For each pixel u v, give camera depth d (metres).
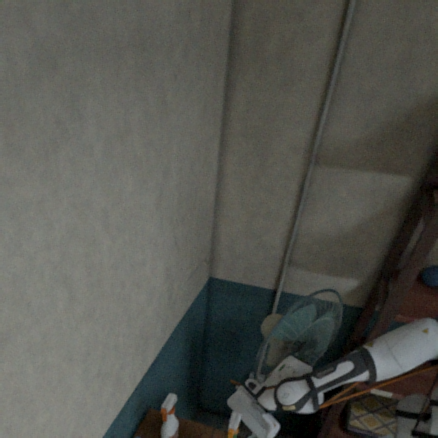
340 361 0.903
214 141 1.230
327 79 1.084
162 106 0.833
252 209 1.419
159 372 1.399
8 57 0.448
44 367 0.699
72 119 0.581
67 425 0.848
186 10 0.810
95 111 0.626
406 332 0.844
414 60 0.994
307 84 1.108
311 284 1.544
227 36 1.073
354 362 0.883
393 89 1.048
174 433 1.216
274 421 1.137
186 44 0.854
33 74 0.489
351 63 1.042
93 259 0.750
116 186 0.752
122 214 0.806
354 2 0.951
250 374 1.996
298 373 1.048
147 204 0.903
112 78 0.643
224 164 1.345
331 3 0.978
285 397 0.966
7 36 0.439
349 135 1.155
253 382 1.141
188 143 1.029
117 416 1.124
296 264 1.507
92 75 0.594
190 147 1.051
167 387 1.568
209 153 1.217
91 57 0.581
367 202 1.263
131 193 0.816
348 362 0.892
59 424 0.813
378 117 1.101
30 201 0.548
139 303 1.030
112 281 0.850
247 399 1.172
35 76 0.493
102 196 0.716
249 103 1.192
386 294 1.286
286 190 1.329
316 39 1.034
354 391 1.768
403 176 1.178
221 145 1.306
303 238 1.425
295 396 0.953
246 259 1.573
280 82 1.127
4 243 0.524
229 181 1.380
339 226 1.348
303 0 0.992
